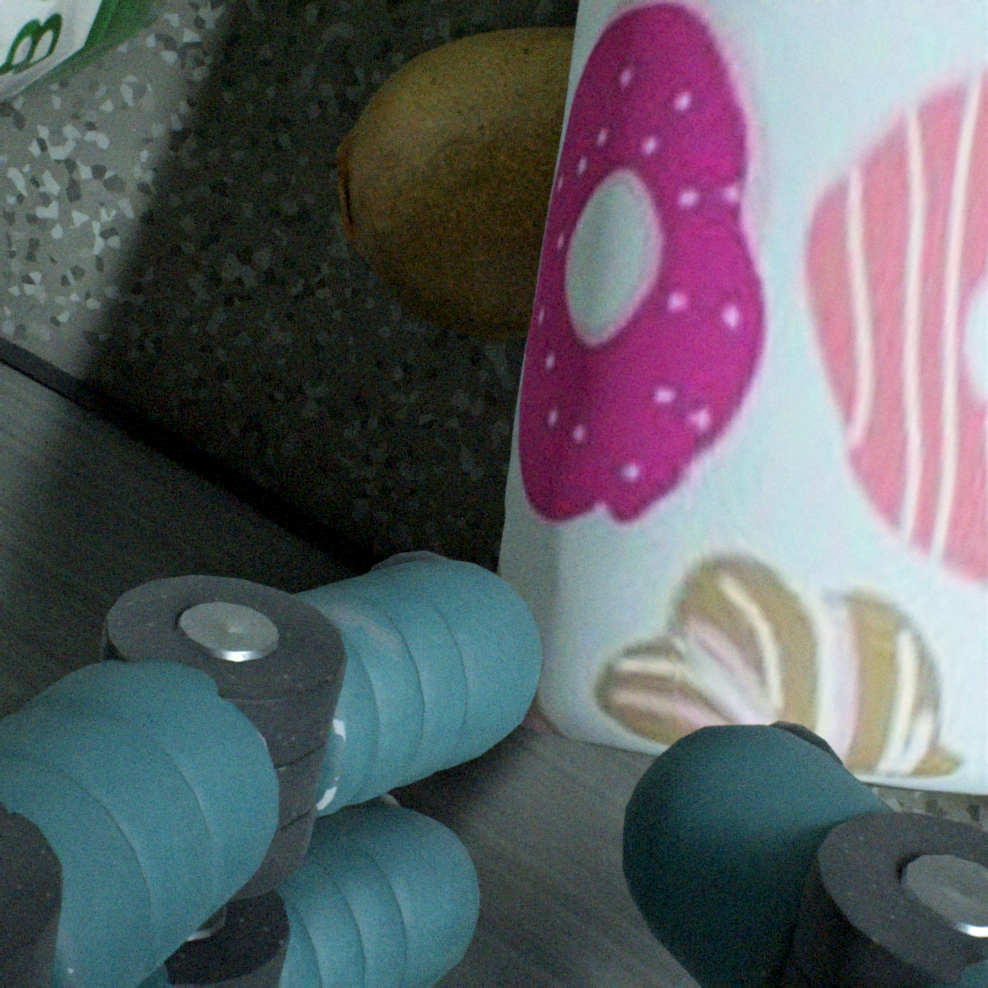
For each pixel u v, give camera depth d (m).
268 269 0.347
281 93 0.337
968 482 0.218
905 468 0.216
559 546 0.232
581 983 0.270
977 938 0.134
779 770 0.149
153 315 0.355
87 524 0.312
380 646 0.136
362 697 0.134
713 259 0.222
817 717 0.215
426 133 0.288
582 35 0.248
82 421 0.341
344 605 0.138
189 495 0.335
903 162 0.219
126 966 0.111
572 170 0.242
